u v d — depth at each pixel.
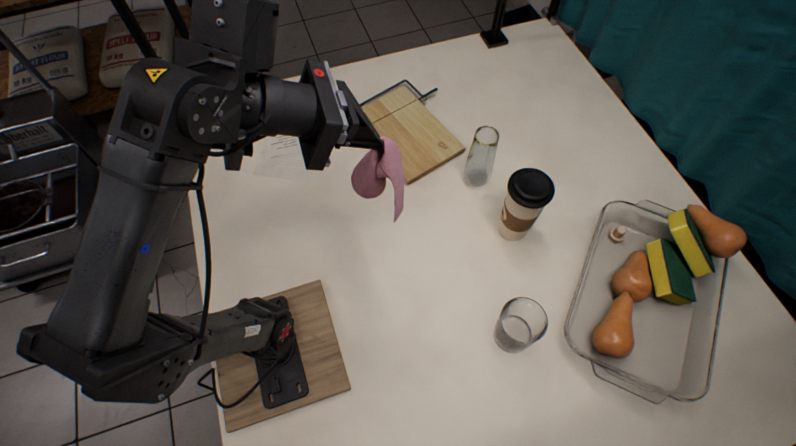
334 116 0.432
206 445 1.384
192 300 1.622
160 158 0.347
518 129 1.046
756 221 0.859
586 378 0.766
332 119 0.428
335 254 0.884
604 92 1.107
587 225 0.917
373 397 0.751
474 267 0.870
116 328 0.349
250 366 0.763
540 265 0.872
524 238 0.902
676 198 0.951
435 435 0.722
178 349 0.416
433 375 0.769
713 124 0.879
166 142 0.329
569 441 0.717
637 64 1.038
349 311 0.826
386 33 2.363
